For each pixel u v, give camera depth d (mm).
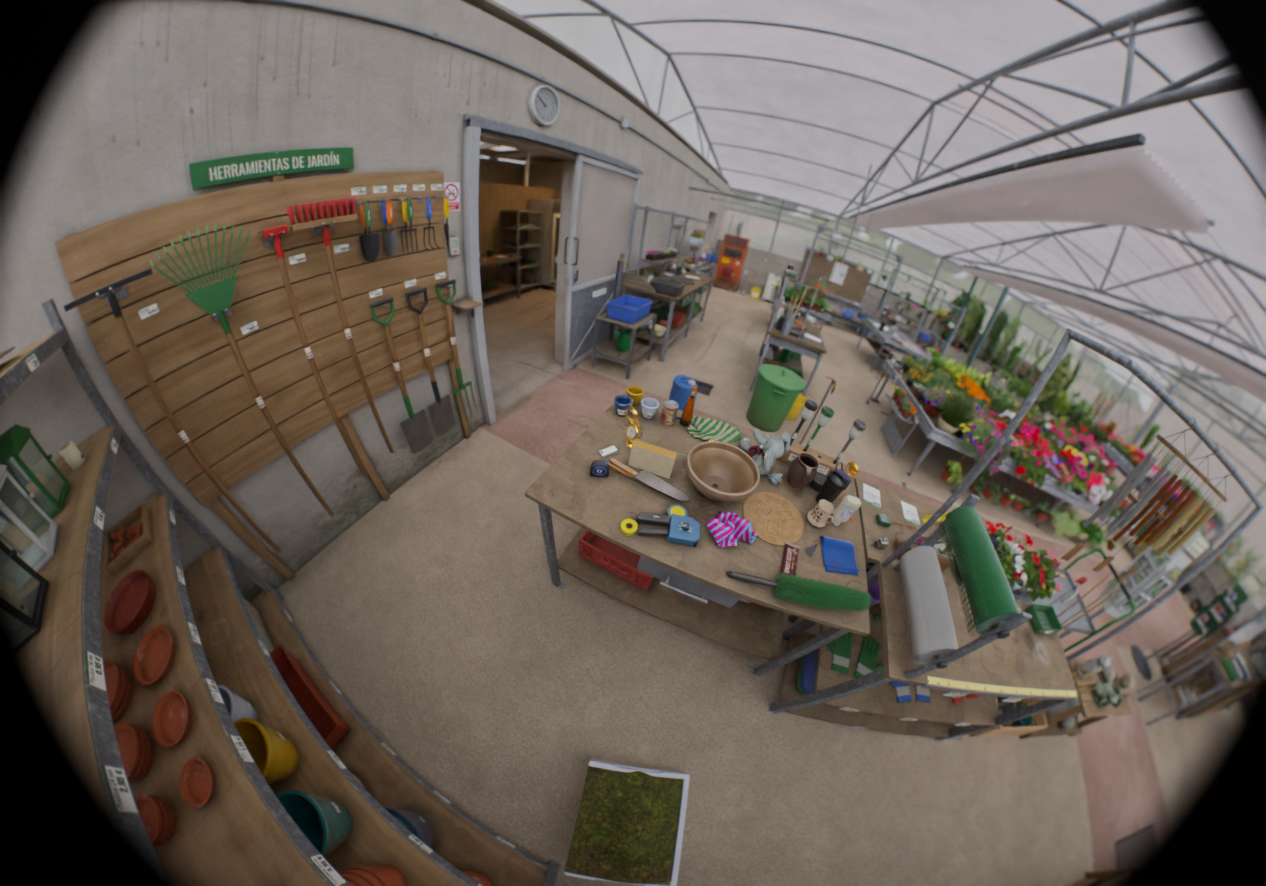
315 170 723
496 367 3309
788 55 2122
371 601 1159
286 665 645
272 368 853
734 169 6295
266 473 914
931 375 3170
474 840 427
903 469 2828
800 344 3179
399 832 258
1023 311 5357
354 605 1104
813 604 798
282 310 831
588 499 1070
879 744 848
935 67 1224
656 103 3015
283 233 652
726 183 7443
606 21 1679
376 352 1372
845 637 1051
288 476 1034
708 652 1327
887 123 2630
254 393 746
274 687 402
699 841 574
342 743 532
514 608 1374
